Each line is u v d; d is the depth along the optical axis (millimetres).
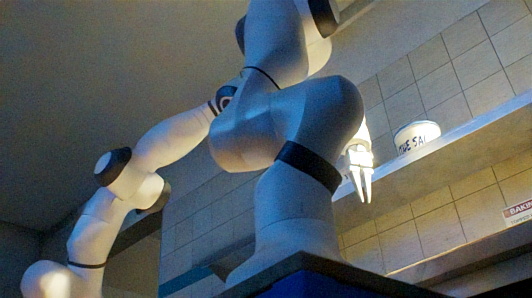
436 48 1975
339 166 2096
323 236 649
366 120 2089
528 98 1345
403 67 2057
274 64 842
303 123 733
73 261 1363
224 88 1211
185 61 2677
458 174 1657
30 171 3376
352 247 1893
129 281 4418
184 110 2992
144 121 3046
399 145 1669
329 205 701
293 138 724
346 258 1893
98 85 2775
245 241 1918
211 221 2569
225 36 2559
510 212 1529
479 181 1640
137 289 4439
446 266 858
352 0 2435
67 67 2652
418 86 1966
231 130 789
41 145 3162
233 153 793
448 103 1839
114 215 1381
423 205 1750
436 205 1716
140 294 4439
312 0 997
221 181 2639
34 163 3307
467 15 1934
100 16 2406
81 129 3065
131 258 4539
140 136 3159
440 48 1961
